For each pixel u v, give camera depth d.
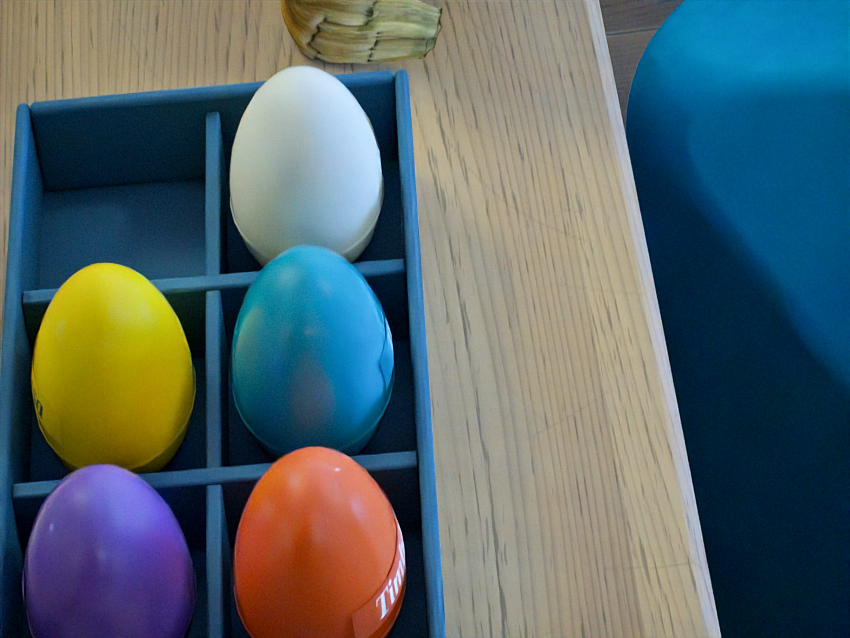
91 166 0.643
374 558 0.528
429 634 0.534
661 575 0.579
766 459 1.095
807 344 1.017
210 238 0.607
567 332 0.622
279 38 0.687
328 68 0.679
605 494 0.593
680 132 1.071
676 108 1.079
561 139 0.660
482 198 0.649
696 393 1.137
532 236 0.641
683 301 1.111
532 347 0.620
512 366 0.617
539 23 0.686
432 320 0.626
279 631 0.531
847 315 1.002
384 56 0.673
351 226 0.601
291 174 0.589
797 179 1.026
